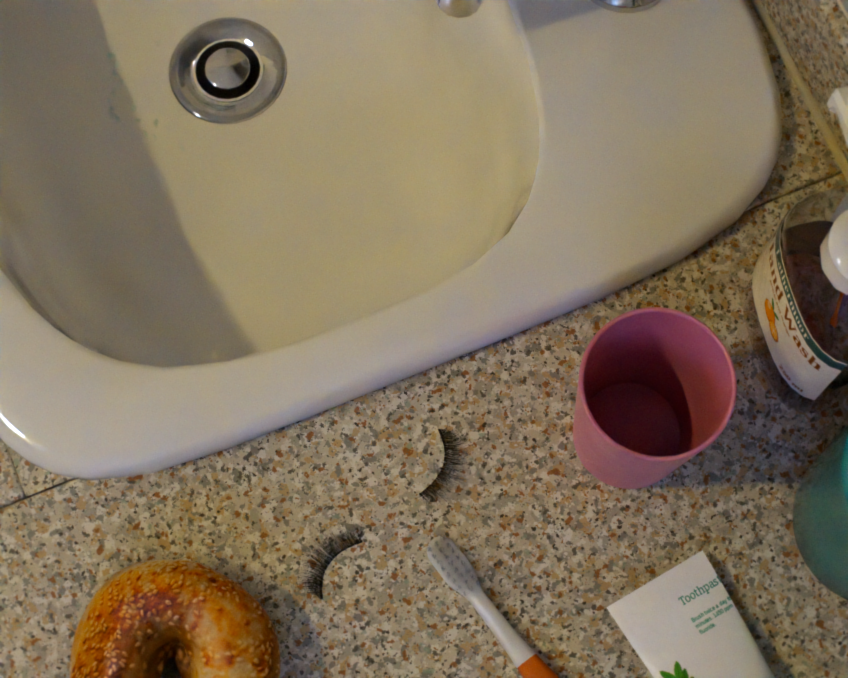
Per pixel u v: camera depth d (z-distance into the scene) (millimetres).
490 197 876
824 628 716
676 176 758
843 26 733
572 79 771
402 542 723
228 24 943
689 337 679
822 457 690
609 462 683
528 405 742
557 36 777
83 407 720
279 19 945
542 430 739
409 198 911
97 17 943
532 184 762
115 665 673
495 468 733
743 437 740
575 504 730
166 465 725
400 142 921
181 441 718
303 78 935
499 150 858
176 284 895
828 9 736
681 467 736
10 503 725
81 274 887
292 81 935
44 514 722
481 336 738
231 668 671
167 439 717
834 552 675
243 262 901
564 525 727
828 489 661
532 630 714
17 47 931
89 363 727
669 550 725
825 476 668
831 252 638
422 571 720
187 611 678
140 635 676
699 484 734
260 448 733
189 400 722
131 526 722
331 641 710
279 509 726
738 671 692
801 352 684
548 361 748
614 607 708
